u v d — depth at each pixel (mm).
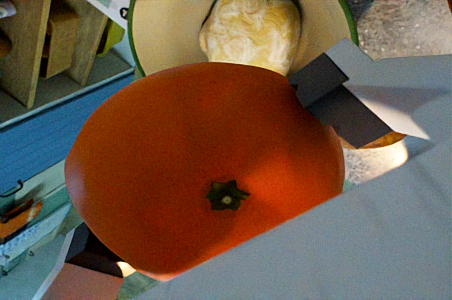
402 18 338
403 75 51
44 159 1649
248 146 71
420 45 346
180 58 432
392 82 52
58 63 1274
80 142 77
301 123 75
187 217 75
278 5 342
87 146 75
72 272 98
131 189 72
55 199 2419
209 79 75
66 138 1642
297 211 79
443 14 322
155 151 70
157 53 416
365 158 454
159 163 70
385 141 369
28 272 3398
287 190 77
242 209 76
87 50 1264
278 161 73
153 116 71
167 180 71
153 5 374
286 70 389
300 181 77
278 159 73
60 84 1373
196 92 72
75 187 78
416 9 329
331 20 332
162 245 77
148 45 406
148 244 78
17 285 3296
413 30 340
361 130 70
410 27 340
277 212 78
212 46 380
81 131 80
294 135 74
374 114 67
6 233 1874
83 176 75
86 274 100
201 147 70
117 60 1596
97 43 1235
